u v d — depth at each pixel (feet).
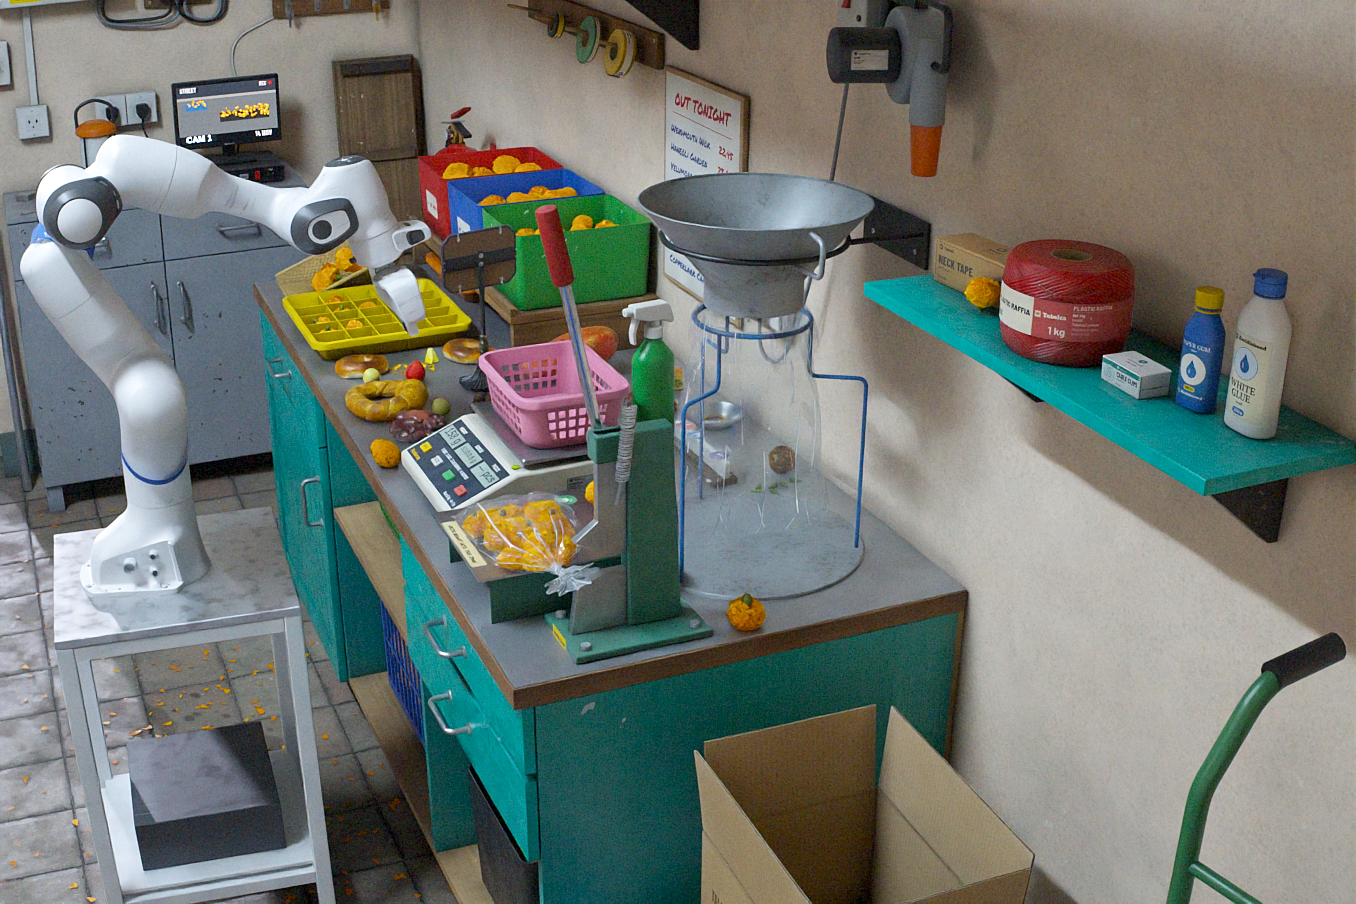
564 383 9.018
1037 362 5.906
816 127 8.413
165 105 14.517
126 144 7.791
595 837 7.385
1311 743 5.693
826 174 8.399
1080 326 5.772
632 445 6.956
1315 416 5.445
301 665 8.635
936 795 6.859
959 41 7.073
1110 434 5.383
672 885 7.700
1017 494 7.254
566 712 7.046
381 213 8.545
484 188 11.613
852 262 8.302
